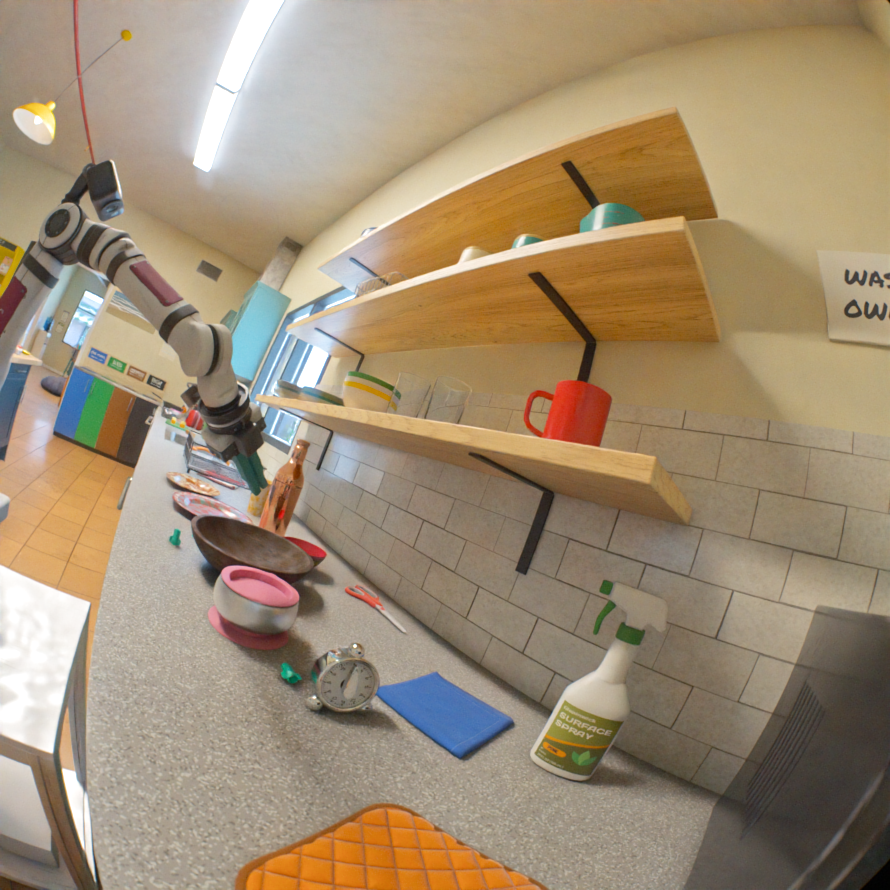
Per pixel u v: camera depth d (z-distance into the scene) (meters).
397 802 0.238
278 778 0.221
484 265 0.629
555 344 0.820
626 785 0.298
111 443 3.618
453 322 0.905
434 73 1.409
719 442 0.478
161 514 0.730
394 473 1.058
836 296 0.352
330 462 1.363
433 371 1.125
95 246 0.304
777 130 0.450
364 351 1.426
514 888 0.136
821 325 0.378
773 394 0.434
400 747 0.329
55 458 2.597
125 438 3.731
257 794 0.192
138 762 0.159
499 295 0.705
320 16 1.106
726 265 0.545
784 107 0.423
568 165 0.632
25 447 2.313
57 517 1.751
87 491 2.444
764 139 0.482
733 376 0.497
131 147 2.349
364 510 1.100
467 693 0.497
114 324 3.779
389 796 0.244
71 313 7.632
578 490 0.530
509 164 0.707
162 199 3.347
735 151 0.549
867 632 0.098
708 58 0.630
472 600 0.718
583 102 1.070
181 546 0.629
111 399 3.569
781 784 0.099
